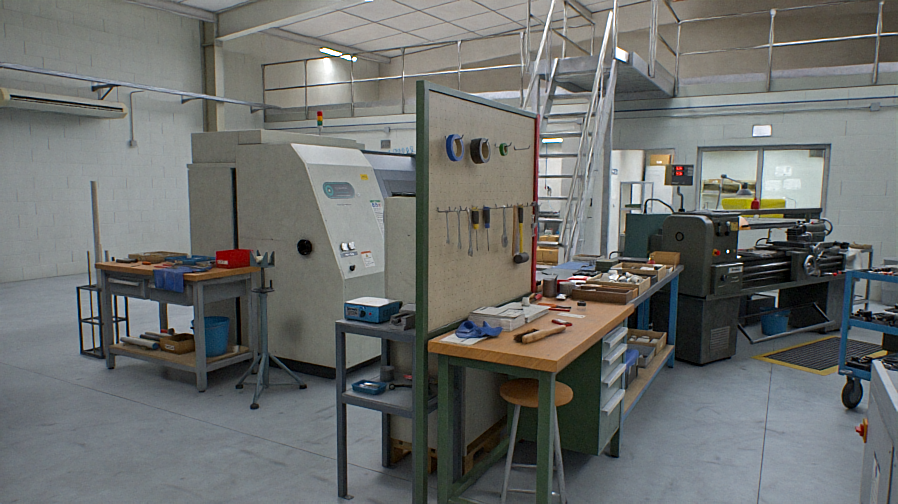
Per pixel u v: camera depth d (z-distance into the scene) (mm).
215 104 11836
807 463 3306
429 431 3120
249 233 4876
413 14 12780
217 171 4989
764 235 8721
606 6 13429
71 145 9780
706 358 5076
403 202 3063
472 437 3088
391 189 5442
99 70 10097
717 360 5266
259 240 4829
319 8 10255
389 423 3209
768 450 3466
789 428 3786
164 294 4443
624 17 13480
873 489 2201
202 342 4319
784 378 4782
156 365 4995
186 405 4099
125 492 2939
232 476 3109
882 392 2203
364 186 5062
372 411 4017
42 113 9374
